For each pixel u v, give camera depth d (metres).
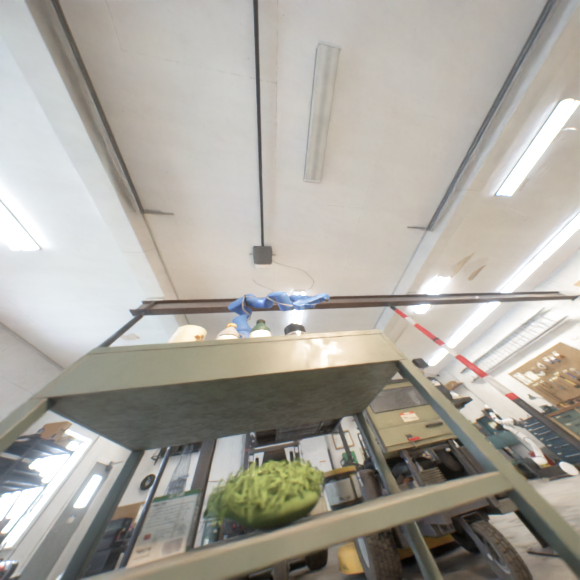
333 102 1.719
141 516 2.071
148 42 1.350
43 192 1.774
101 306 2.660
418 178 2.280
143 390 0.339
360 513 0.208
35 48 1.140
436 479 1.319
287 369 0.392
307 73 1.578
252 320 3.366
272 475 0.280
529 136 2.191
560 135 2.243
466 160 2.082
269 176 2.003
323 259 2.794
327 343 0.481
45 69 1.193
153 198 1.952
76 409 0.341
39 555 2.944
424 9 1.468
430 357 5.735
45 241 2.033
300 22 1.407
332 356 0.437
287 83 1.595
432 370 6.462
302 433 4.115
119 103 1.508
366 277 3.173
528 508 0.224
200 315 3.082
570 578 0.864
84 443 3.770
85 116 1.389
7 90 1.378
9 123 1.477
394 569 1.205
